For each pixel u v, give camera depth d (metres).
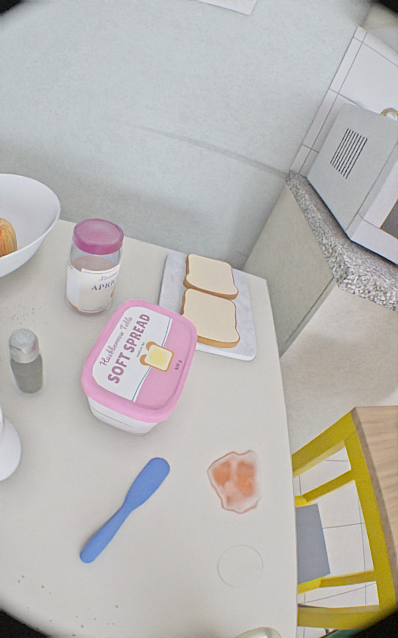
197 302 0.509
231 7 0.527
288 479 0.360
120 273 0.532
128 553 0.243
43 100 0.714
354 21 0.502
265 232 0.975
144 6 0.530
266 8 0.524
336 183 0.629
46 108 0.734
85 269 0.383
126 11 0.539
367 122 0.523
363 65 0.594
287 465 0.375
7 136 0.782
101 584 0.208
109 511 0.271
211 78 0.690
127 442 0.335
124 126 0.793
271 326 0.565
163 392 0.310
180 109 0.758
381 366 0.679
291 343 0.635
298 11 0.516
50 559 0.209
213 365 0.459
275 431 0.409
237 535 0.289
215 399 0.418
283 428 0.416
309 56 0.613
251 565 0.264
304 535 0.744
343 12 0.489
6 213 0.492
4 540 0.202
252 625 0.205
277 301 0.757
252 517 0.310
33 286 0.446
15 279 0.442
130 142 0.828
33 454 0.283
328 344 0.631
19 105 0.714
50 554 0.213
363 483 0.382
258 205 0.953
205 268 0.583
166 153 0.852
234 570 0.256
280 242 0.832
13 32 0.528
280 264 0.796
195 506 0.304
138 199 0.957
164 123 0.788
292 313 0.663
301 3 0.495
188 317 0.478
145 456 0.330
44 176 0.893
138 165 0.879
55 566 0.205
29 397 0.327
